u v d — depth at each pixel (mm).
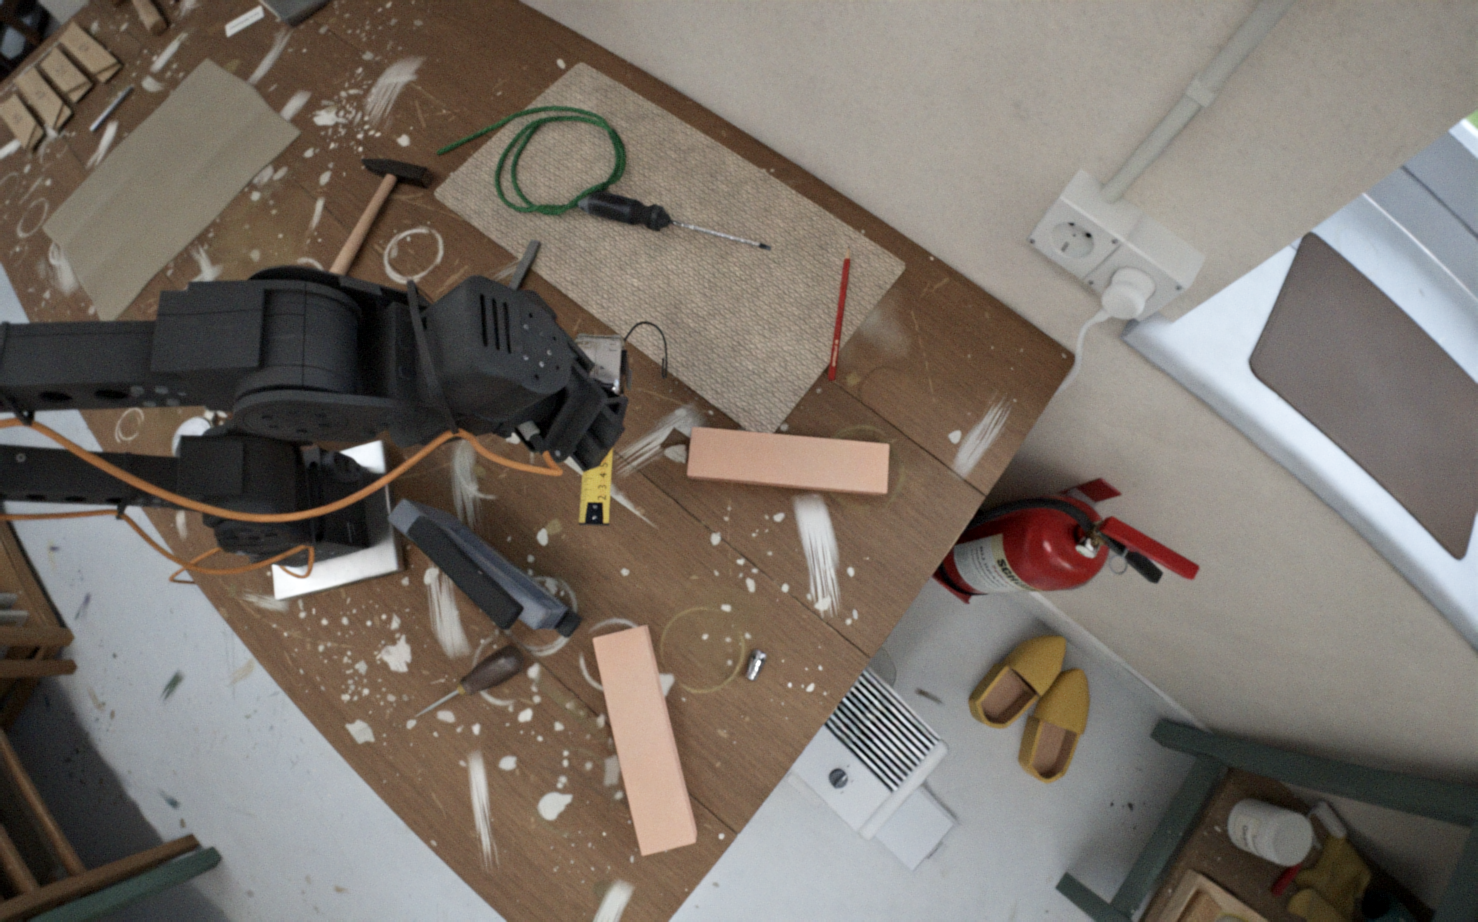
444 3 785
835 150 652
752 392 627
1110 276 488
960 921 1246
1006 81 451
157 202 700
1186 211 432
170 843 1180
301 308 261
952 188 584
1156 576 717
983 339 649
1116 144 430
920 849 1264
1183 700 1226
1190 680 1119
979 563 962
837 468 583
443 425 322
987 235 604
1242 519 659
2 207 714
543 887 509
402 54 758
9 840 854
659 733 522
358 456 594
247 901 1226
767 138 711
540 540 590
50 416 1543
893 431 621
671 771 514
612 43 748
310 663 557
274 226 687
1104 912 1086
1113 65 383
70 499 336
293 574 538
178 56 778
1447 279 549
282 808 1290
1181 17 326
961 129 519
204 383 244
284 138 721
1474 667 518
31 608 1306
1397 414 502
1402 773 780
